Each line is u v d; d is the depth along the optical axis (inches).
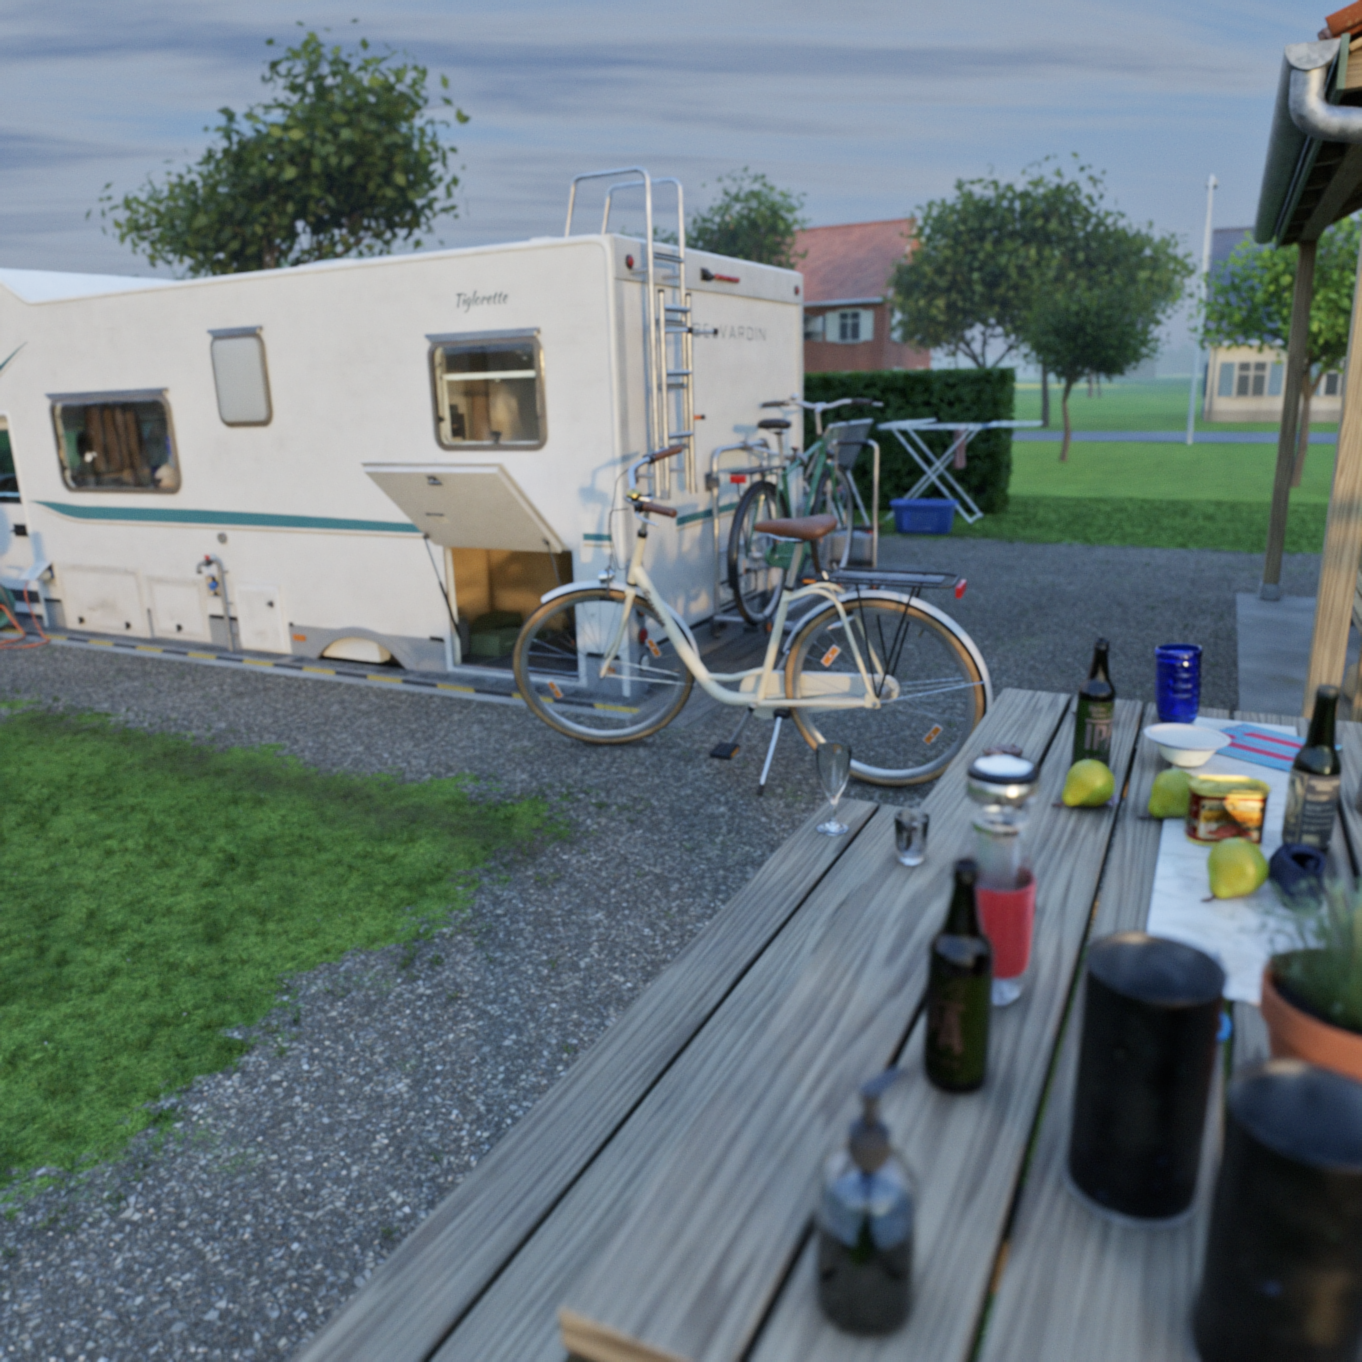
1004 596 265.97
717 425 214.40
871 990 44.40
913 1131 35.94
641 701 187.73
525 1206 48.83
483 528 187.56
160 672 217.54
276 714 186.45
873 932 49.05
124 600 251.15
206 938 109.66
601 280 173.89
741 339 220.69
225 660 225.69
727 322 213.85
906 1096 37.73
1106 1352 27.34
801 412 254.15
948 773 68.29
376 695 196.24
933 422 420.86
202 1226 71.18
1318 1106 26.45
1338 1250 23.40
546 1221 47.95
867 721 172.94
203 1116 82.34
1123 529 371.97
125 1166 76.90
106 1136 80.20
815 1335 28.24
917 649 217.19
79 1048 90.77
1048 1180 33.47
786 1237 31.61
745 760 156.99
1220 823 55.75
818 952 47.50
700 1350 27.90
